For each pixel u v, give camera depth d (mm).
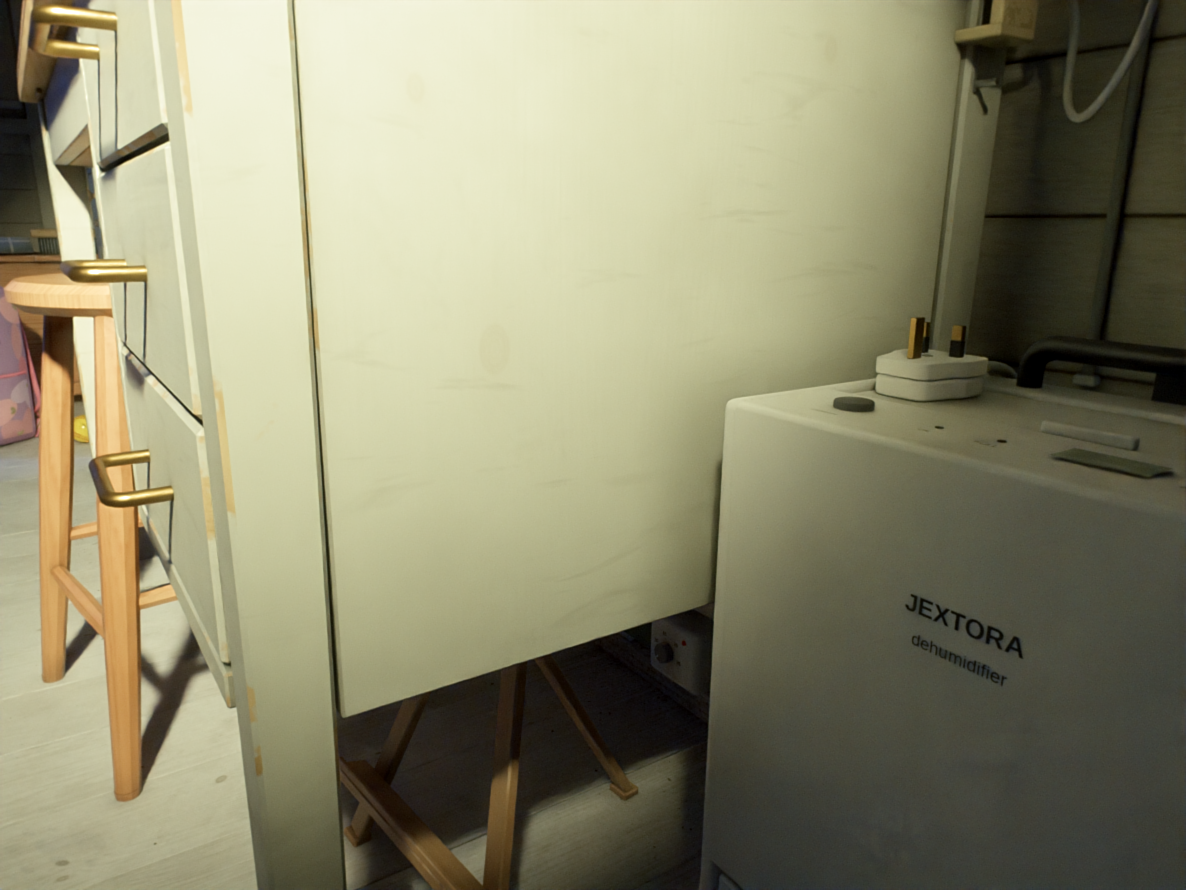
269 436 356
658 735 946
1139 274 574
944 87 553
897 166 544
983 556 336
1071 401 455
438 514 413
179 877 737
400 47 355
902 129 539
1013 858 343
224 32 313
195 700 1010
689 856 766
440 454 407
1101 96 528
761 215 488
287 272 345
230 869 746
